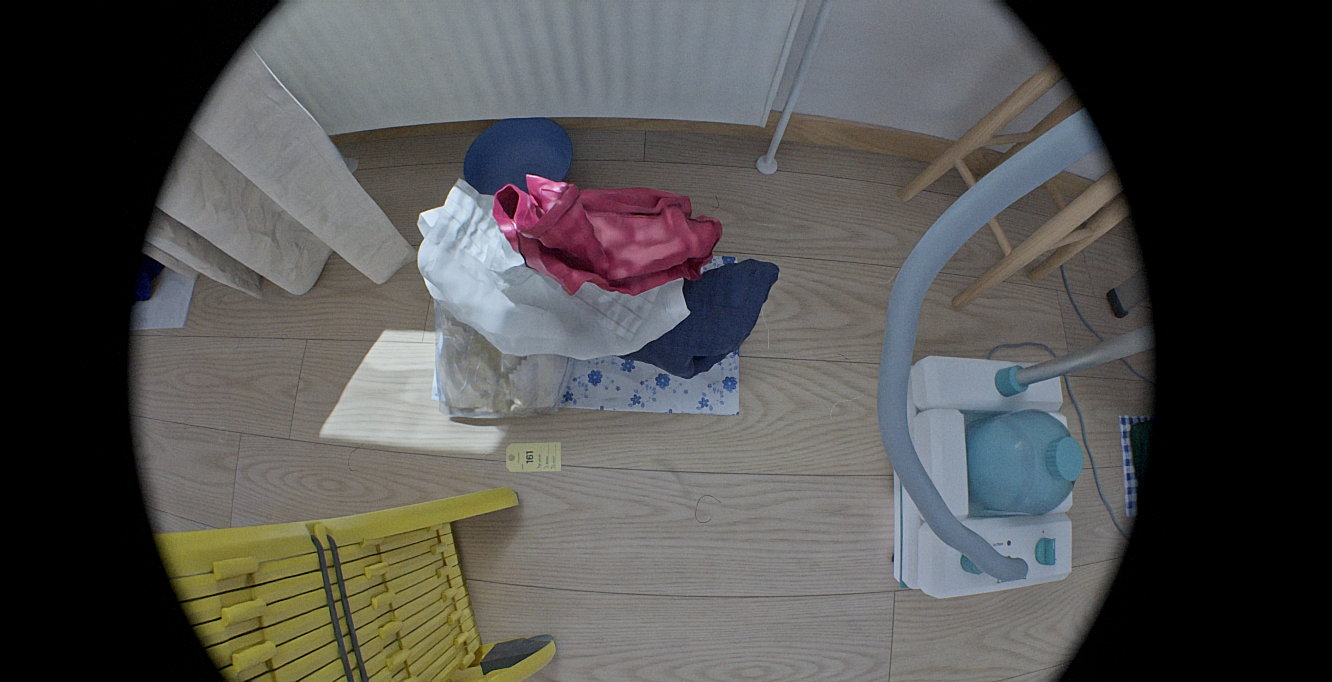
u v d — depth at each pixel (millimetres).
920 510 343
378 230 616
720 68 534
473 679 532
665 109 617
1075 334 721
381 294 737
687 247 465
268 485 657
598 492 661
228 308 735
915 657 595
